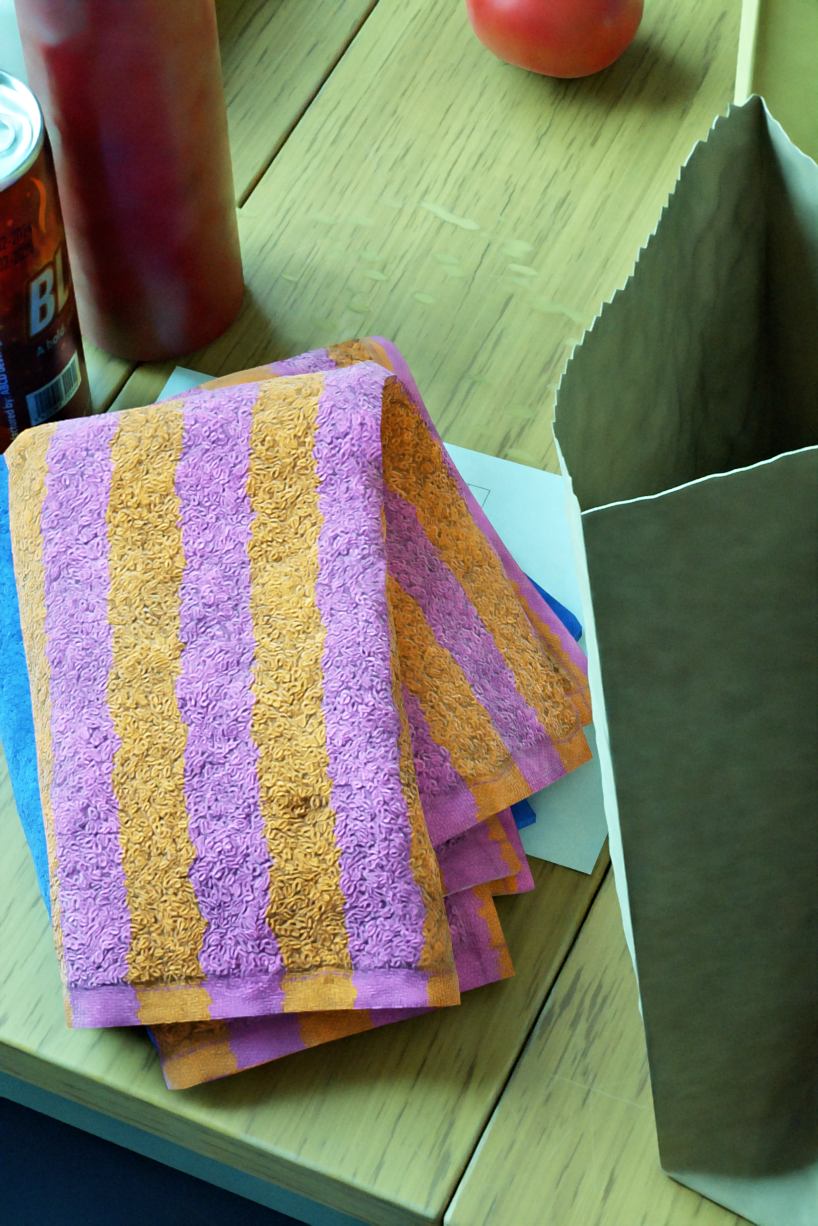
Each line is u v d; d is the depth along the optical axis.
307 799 0.713
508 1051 0.734
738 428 0.636
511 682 0.761
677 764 0.569
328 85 0.945
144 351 0.867
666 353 0.578
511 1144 0.718
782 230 0.592
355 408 0.753
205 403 0.762
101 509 0.753
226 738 0.721
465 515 0.781
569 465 0.540
